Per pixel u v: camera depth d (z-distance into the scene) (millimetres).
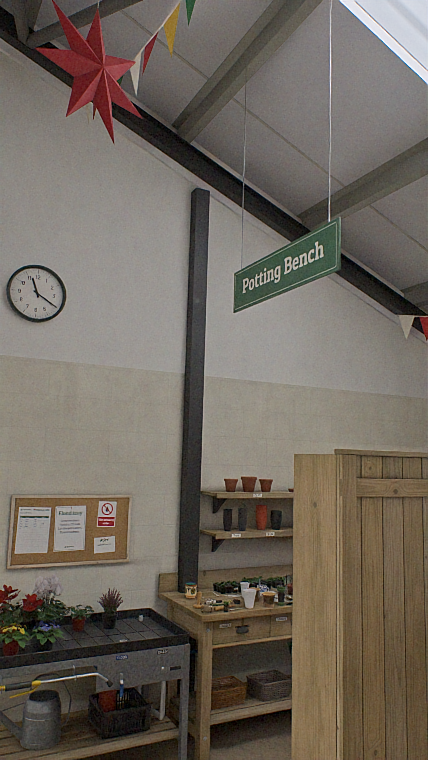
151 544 4274
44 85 4255
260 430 4811
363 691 2187
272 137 4437
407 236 4931
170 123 4704
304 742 2287
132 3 3476
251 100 4176
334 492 2254
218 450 4610
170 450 4420
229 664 4466
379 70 3591
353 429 5272
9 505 3848
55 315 4070
